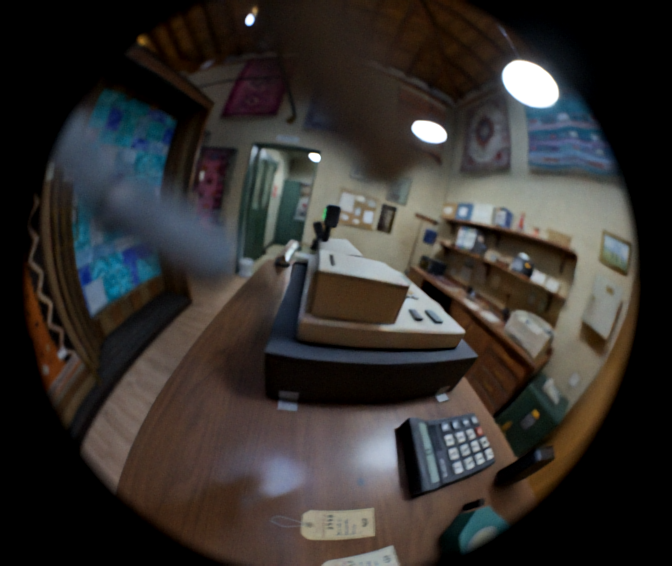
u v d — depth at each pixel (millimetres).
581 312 358
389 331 252
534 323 795
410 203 2490
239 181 2196
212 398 205
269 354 215
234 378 260
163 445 87
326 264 240
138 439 65
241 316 437
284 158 3868
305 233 2566
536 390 457
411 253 2786
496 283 1431
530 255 997
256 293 571
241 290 563
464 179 1979
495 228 1305
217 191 2050
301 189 5113
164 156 976
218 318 399
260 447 159
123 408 349
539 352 556
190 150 1092
